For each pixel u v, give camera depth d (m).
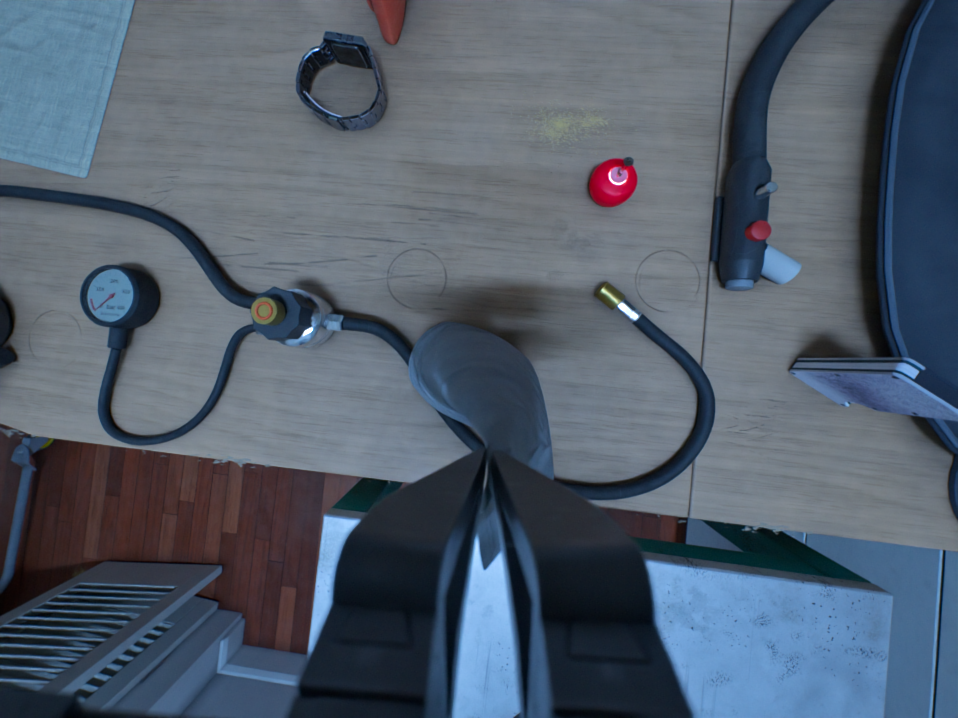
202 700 1.038
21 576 1.282
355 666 0.055
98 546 1.268
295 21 0.367
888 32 0.330
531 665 0.069
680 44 0.342
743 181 0.308
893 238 0.298
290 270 0.359
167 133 0.373
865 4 0.332
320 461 0.351
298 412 0.354
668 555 0.314
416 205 0.353
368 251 0.355
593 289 0.340
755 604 0.296
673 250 0.336
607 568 0.062
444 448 0.344
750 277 0.303
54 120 0.380
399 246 0.353
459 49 0.356
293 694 1.083
